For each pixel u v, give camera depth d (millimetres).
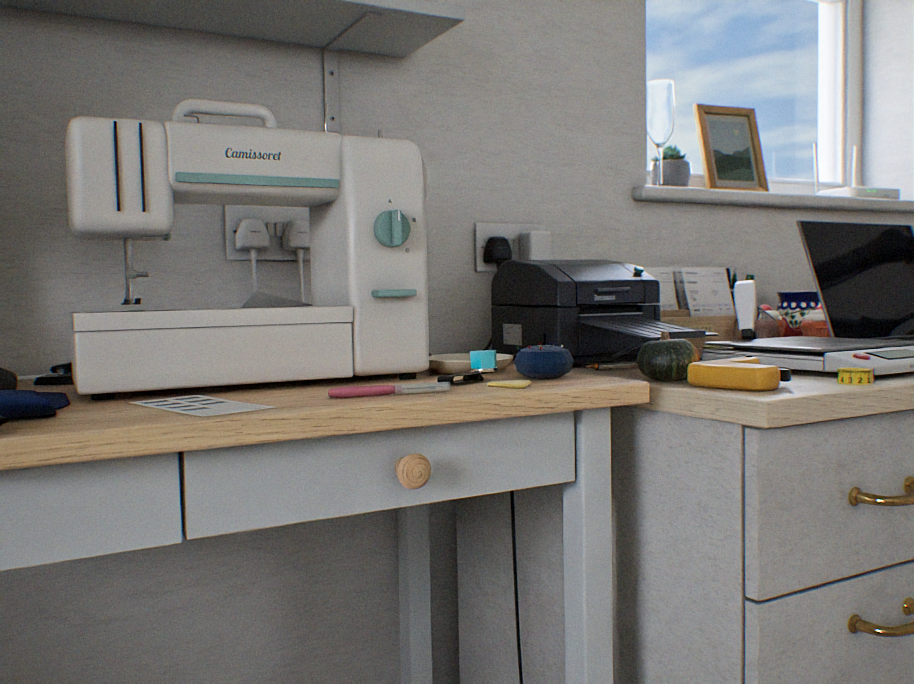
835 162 2184
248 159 893
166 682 1225
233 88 1237
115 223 840
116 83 1161
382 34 1238
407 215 953
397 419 760
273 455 745
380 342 945
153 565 1210
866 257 1420
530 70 1484
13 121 1103
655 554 966
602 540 917
